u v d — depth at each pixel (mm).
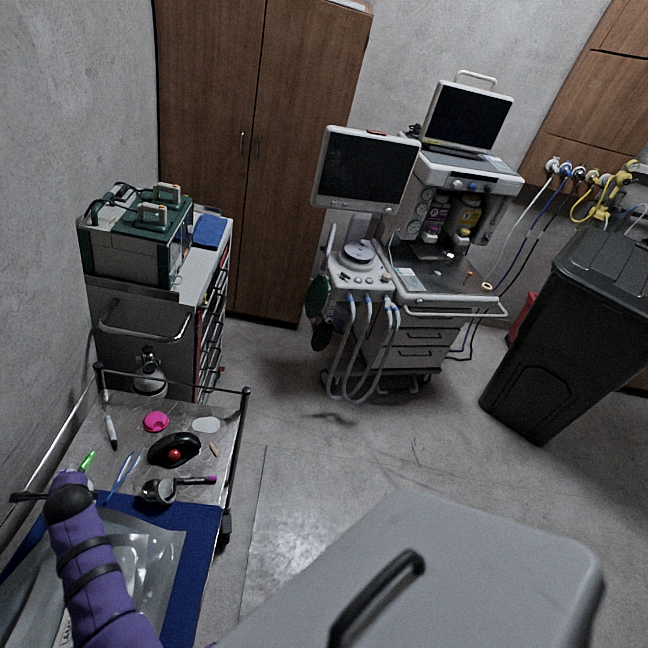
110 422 1211
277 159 2194
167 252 1312
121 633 637
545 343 2283
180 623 935
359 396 2660
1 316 885
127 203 1408
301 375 2672
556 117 2431
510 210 2903
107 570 692
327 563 446
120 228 1284
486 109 1953
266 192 2308
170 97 2019
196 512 1112
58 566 696
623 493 2606
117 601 665
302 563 1878
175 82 1978
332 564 442
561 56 2332
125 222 1313
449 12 2215
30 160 881
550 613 332
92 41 1420
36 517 1021
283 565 1853
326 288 1950
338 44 1869
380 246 2343
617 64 2276
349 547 460
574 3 2206
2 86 795
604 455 2802
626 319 1961
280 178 2257
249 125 2092
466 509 470
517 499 2390
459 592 370
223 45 1881
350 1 1935
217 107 2043
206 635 1613
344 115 2053
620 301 1938
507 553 397
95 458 1154
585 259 2059
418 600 373
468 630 335
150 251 1317
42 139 907
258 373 2601
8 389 960
